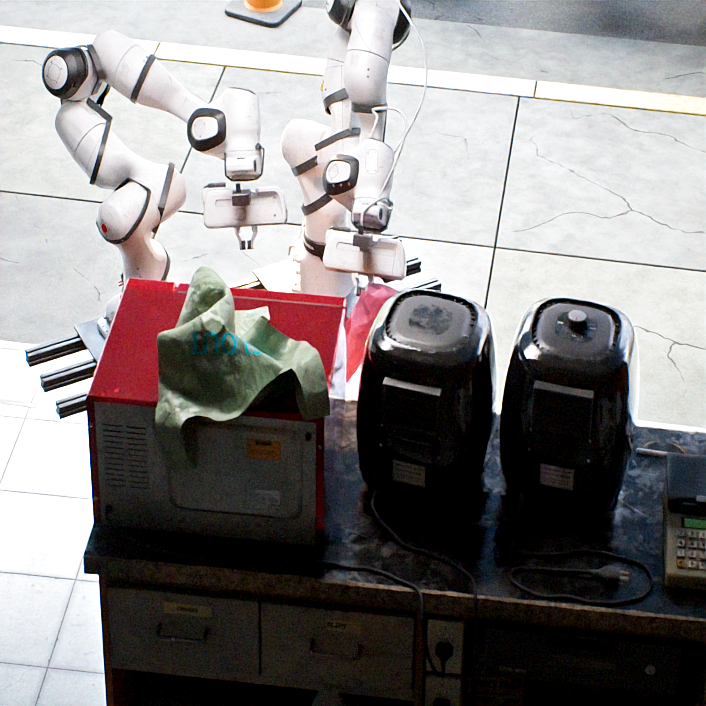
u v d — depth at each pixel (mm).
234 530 3865
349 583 3801
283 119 7395
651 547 3897
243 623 3898
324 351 3879
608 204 6952
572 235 6785
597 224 6845
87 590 5320
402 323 3873
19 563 5402
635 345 3904
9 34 7894
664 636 3801
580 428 3815
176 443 3703
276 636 3903
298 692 4331
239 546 3877
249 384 3730
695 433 4191
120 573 3855
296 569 3827
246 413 3727
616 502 4005
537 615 3777
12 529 5513
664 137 7338
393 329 3861
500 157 7199
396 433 3853
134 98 4562
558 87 7623
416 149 7235
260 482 3794
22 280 6505
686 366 6187
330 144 4752
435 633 3856
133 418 3767
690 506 3842
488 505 3990
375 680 3926
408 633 3858
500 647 3842
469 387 3807
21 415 5927
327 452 3815
